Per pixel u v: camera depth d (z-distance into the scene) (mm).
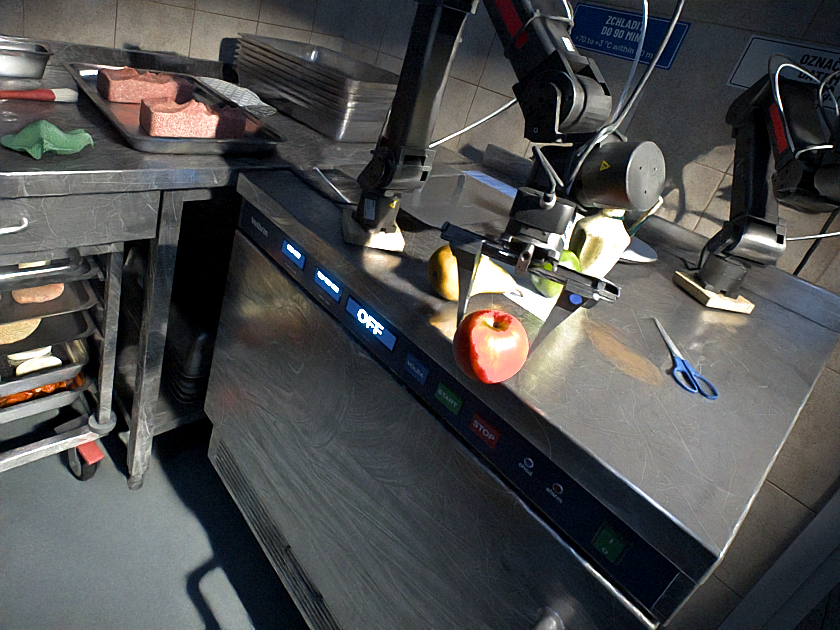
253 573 1136
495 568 588
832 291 918
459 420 616
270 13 1652
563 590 526
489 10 567
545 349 628
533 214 422
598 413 539
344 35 1869
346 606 808
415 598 690
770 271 967
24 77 1135
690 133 1089
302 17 1731
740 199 869
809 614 1373
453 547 632
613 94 1197
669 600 457
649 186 453
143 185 850
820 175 696
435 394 635
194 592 1074
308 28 1765
